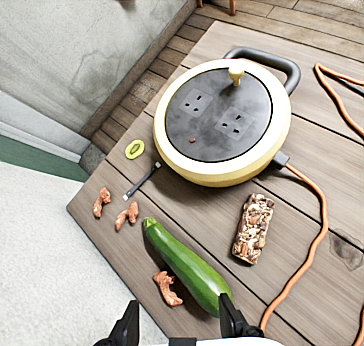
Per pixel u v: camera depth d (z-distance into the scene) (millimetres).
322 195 287
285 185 313
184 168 294
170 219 354
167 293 306
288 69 326
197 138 303
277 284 278
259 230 288
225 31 445
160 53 1706
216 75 327
